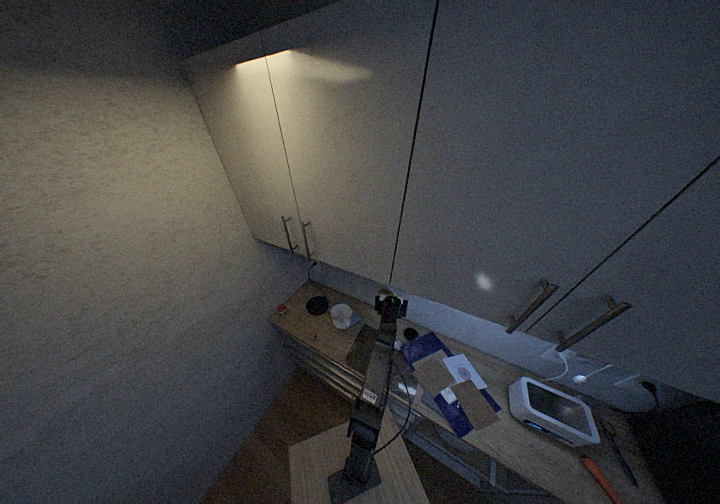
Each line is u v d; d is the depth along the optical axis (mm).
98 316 568
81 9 409
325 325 1166
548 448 704
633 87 225
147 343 697
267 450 1368
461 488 1188
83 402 596
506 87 273
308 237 714
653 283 310
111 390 647
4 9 348
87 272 525
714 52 192
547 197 316
